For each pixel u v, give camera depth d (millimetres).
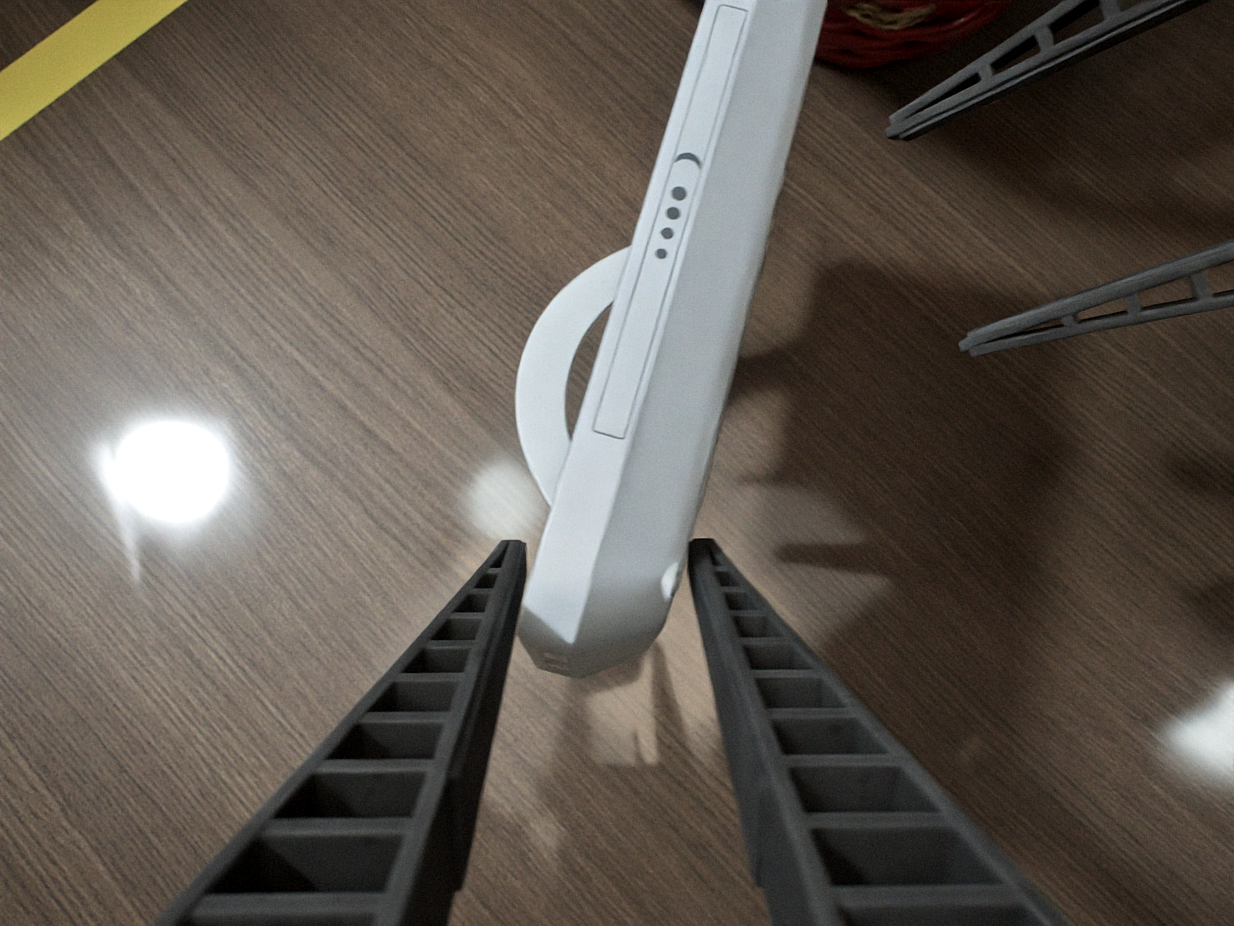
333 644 299
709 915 277
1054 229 336
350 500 311
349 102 352
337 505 311
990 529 307
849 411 318
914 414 318
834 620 299
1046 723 291
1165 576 302
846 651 297
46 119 351
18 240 337
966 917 77
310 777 97
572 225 338
